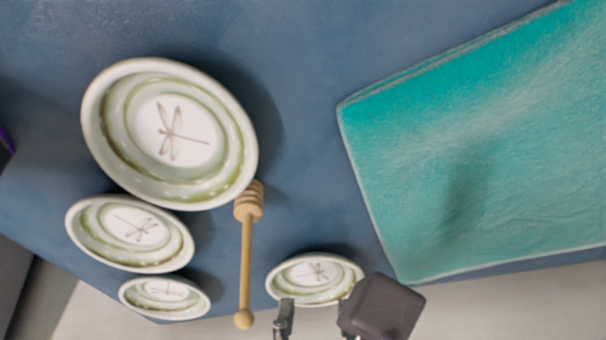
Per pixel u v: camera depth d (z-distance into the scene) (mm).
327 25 155
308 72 173
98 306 623
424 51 164
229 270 350
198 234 297
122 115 186
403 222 268
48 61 170
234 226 287
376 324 125
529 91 172
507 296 384
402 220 266
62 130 205
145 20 154
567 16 145
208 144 204
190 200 232
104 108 177
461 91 170
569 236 282
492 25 154
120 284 378
